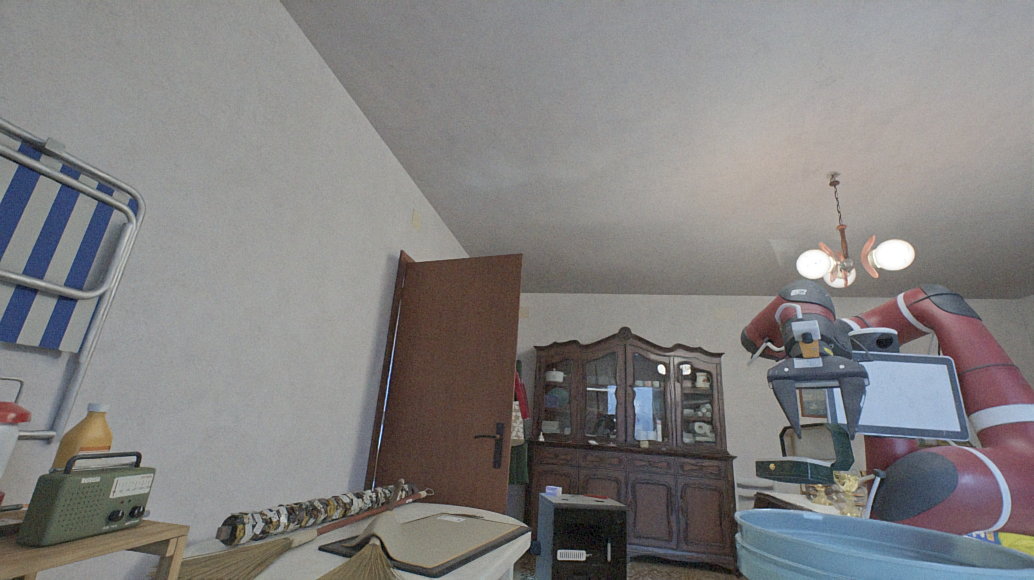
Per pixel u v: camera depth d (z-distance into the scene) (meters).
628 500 4.172
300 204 1.914
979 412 0.841
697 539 3.987
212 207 1.480
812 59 1.869
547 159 2.702
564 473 4.345
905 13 1.644
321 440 2.078
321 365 2.071
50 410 1.048
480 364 2.500
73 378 1.078
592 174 2.826
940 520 0.734
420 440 2.496
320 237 2.053
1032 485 0.712
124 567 1.217
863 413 0.867
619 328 5.123
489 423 2.376
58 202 1.015
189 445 1.406
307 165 1.956
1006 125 2.159
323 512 1.664
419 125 2.472
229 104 1.543
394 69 2.085
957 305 0.940
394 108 2.350
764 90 2.052
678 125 2.324
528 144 2.570
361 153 2.396
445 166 2.855
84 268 1.071
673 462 4.199
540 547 3.358
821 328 0.771
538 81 2.095
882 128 2.239
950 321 0.926
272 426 1.764
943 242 3.393
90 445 0.941
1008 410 0.808
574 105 2.234
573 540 3.441
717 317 4.957
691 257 4.019
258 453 1.693
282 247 1.808
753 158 2.550
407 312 2.794
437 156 2.752
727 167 2.652
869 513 0.810
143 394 1.262
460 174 2.935
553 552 3.084
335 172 2.163
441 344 2.633
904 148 2.375
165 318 1.324
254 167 1.657
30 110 1.005
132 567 1.238
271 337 1.753
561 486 4.324
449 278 2.753
